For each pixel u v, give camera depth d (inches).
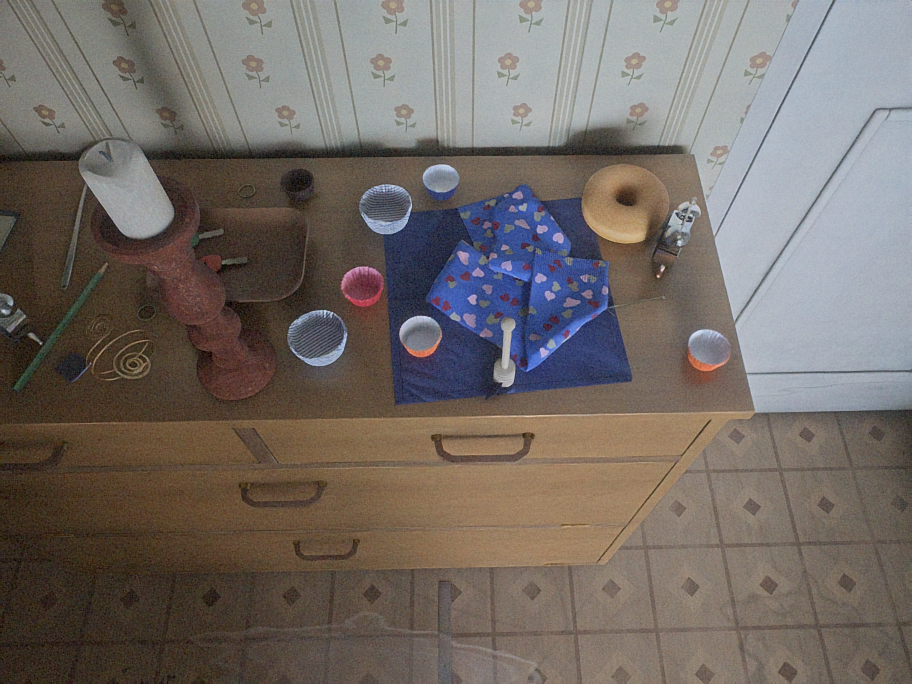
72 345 27.19
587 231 30.09
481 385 26.43
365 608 54.12
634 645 53.01
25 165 31.68
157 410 25.90
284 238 29.71
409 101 30.24
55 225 30.03
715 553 56.40
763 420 62.09
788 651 52.89
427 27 27.06
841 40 28.08
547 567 55.75
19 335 25.96
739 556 56.30
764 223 38.37
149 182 17.69
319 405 26.06
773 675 52.08
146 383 26.43
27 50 27.52
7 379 26.45
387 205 30.66
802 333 49.45
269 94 29.73
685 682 51.80
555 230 29.55
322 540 43.77
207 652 52.48
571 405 26.15
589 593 54.81
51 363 26.80
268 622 53.55
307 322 27.36
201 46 27.56
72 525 39.38
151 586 54.75
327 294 28.45
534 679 51.81
